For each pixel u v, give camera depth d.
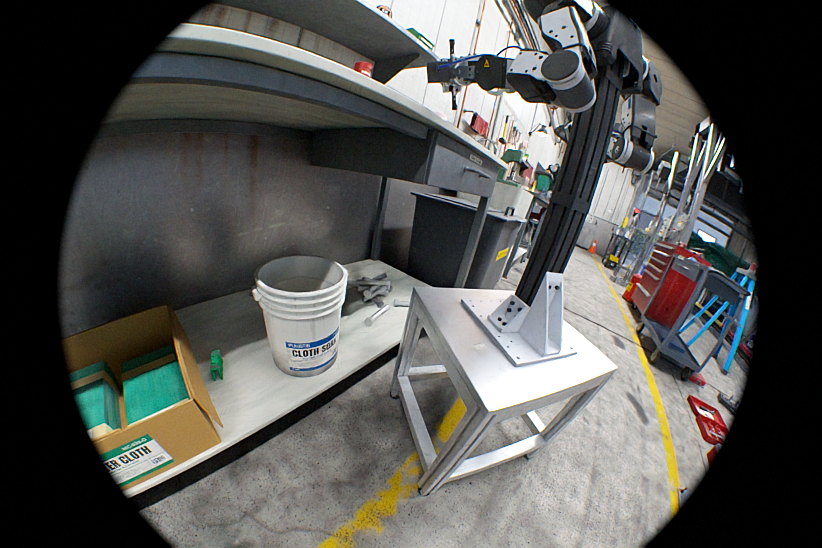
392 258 1.653
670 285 1.685
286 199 0.878
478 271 1.158
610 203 6.125
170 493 0.331
